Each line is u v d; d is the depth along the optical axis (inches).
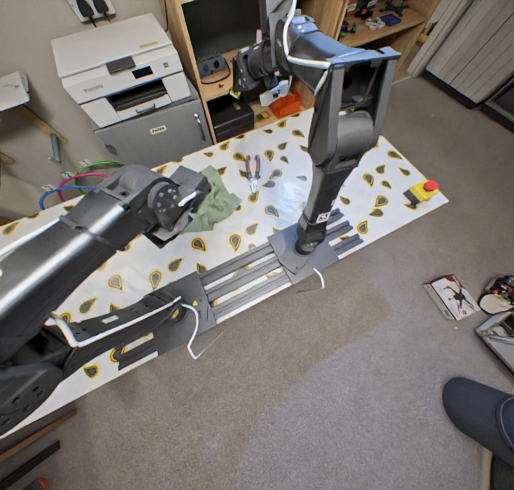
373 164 30.23
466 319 46.41
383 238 54.63
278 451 38.40
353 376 42.72
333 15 34.13
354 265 51.95
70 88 24.11
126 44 26.33
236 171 30.36
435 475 36.60
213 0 33.11
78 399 42.36
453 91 74.81
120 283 24.21
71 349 8.38
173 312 16.33
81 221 7.12
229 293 23.44
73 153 43.16
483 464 36.99
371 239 25.59
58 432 40.32
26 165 40.77
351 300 48.65
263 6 13.69
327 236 24.51
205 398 41.88
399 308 47.69
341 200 27.93
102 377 20.52
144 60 25.47
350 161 11.38
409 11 45.05
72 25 28.48
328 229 24.58
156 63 26.06
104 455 38.80
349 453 38.04
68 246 6.60
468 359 43.38
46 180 45.29
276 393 41.91
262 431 39.60
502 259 51.60
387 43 52.80
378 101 9.02
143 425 40.42
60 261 6.40
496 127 69.38
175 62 26.96
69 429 40.46
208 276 22.97
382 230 26.03
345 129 9.52
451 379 41.84
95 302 23.42
